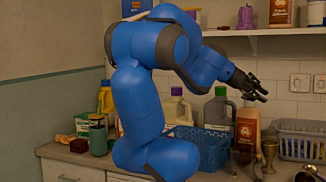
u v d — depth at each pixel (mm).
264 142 1254
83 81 1882
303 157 1312
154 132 777
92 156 1455
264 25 1571
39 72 1589
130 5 1694
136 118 738
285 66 1553
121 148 863
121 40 729
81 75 1863
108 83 1885
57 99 1707
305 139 1281
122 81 698
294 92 1556
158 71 1878
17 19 1459
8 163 1462
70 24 1759
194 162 831
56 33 1673
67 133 1789
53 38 1656
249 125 1357
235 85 1173
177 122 1533
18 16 1462
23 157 1534
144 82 708
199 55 1076
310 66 1502
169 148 838
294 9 1497
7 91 1435
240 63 1650
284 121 1482
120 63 744
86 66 1897
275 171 1228
